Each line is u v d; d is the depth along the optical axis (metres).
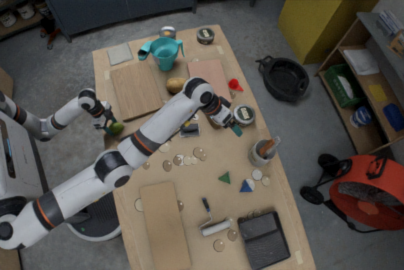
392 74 1.599
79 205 0.560
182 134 1.030
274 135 2.005
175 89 1.066
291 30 2.201
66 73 2.198
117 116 1.073
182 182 0.980
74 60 2.252
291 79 2.205
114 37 2.351
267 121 2.048
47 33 2.296
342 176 1.431
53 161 1.900
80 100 0.801
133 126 1.058
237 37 2.368
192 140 1.040
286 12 2.166
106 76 1.146
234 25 2.429
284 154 1.950
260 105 2.099
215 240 0.905
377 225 1.488
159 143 0.610
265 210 0.945
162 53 1.136
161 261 0.860
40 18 2.336
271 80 2.192
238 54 2.288
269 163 1.011
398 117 1.490
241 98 1.113
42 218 0.512
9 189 0.494
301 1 1.879
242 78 1.152
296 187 1.858
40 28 2.434
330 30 1.773
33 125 0.838
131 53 1.187
